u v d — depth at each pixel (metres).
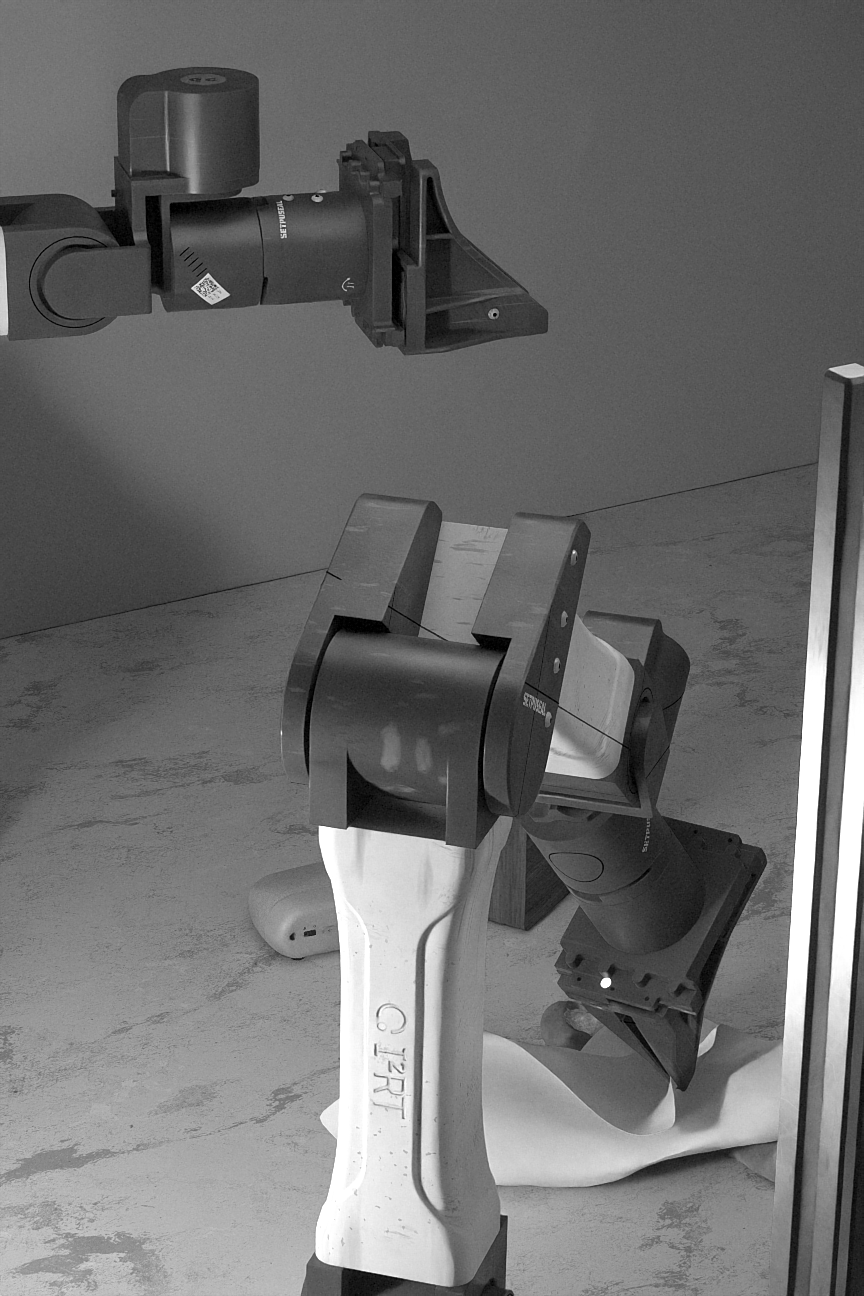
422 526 1.280
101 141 2.181
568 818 1.524
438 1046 1.269
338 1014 1.803
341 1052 1.286
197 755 2.105
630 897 1.559
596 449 2.490
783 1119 0.920
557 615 1.252
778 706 2.183
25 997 1.817
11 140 2.147
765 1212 1.627
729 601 2.348
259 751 2.111
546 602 1.240
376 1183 1.297
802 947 0.895
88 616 2.305
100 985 1.830
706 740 2.133
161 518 2.308
